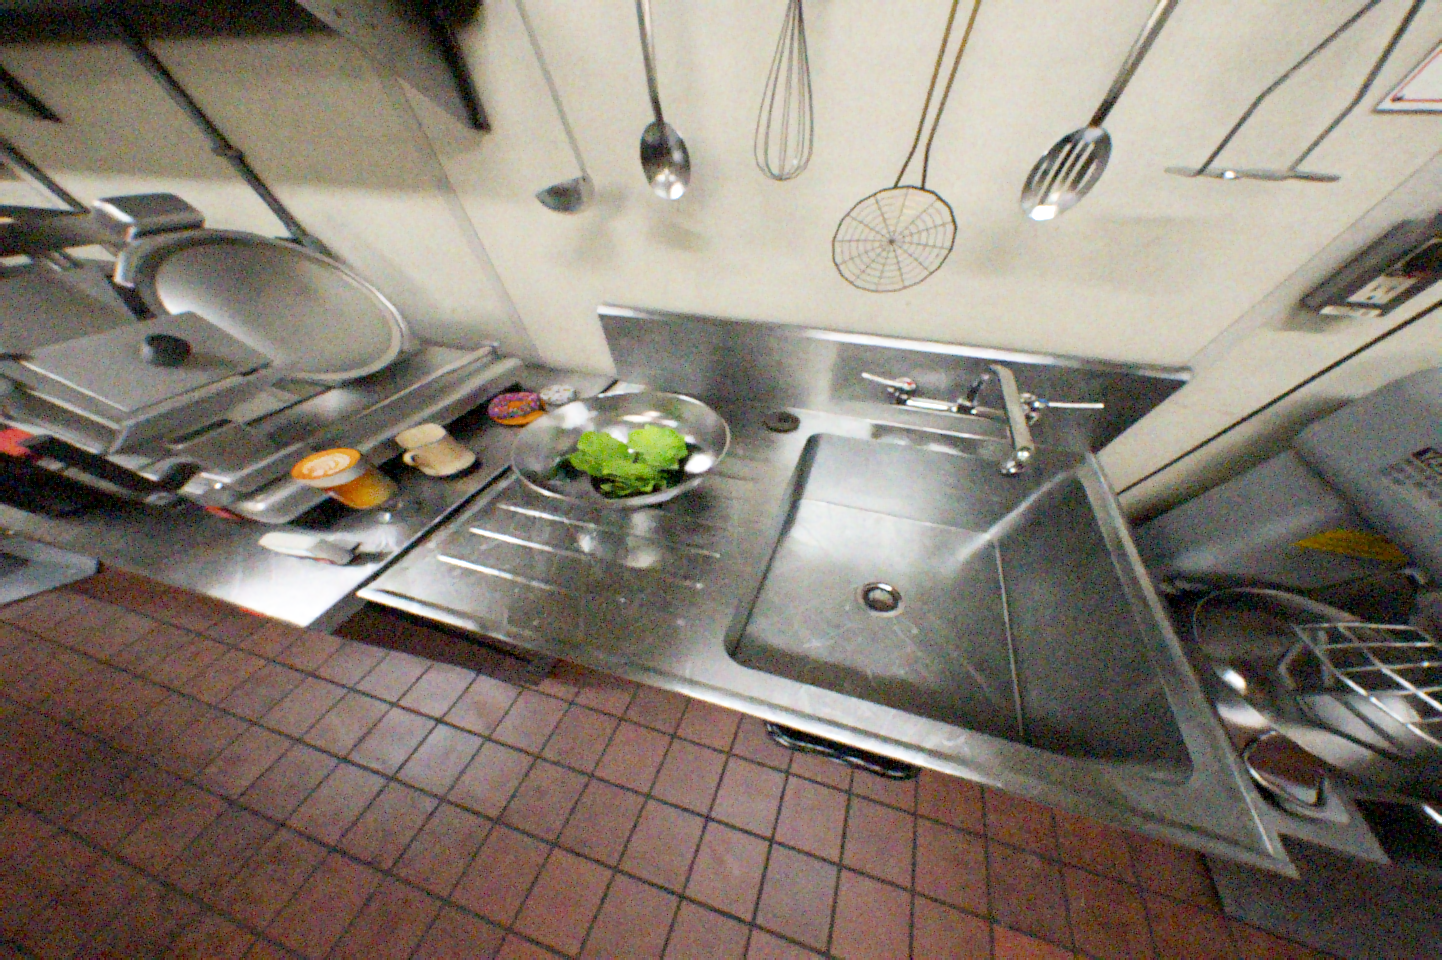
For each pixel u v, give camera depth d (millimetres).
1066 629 621
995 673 708
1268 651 693
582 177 522
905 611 795
